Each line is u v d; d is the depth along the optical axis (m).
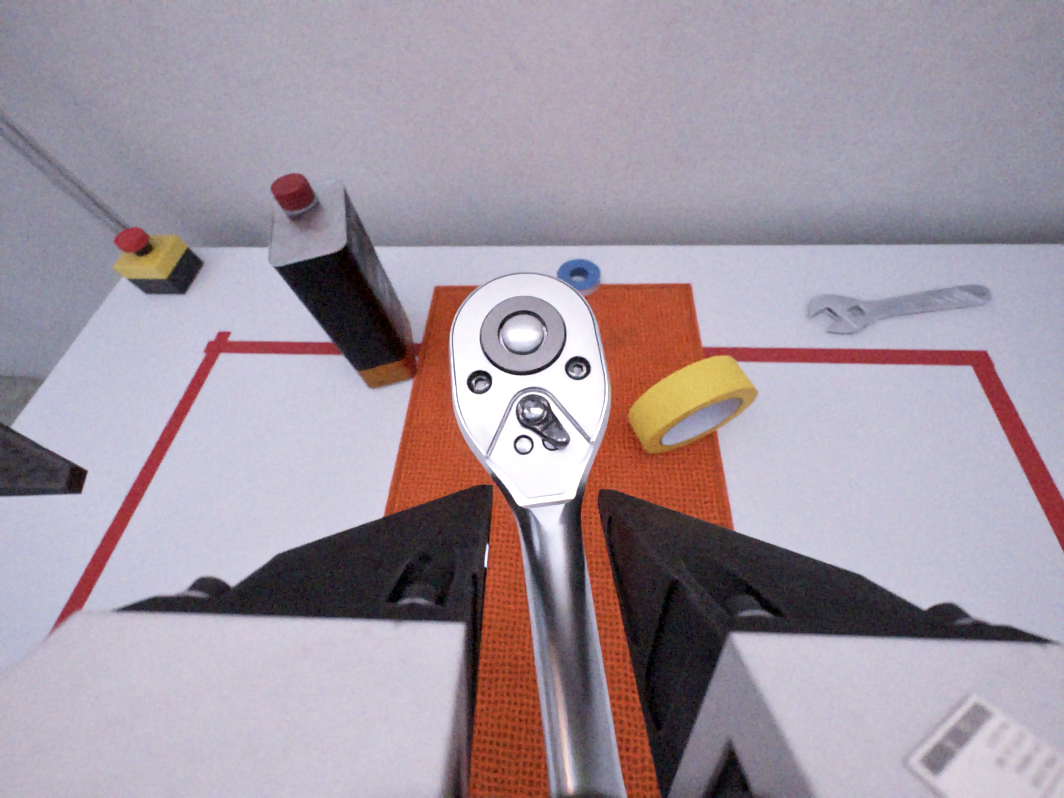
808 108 0.442
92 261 0.838
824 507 0.382
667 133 0.482
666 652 0.062
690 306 0.504
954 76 0.402
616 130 0.486
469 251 0.590
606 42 0.414
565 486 0.092
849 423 0.418
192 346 0.550
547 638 0.084
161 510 0.441
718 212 0.564
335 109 0.506
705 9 0.382
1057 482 0.374
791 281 0.511
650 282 0.531
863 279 0.503
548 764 0.080
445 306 0.540
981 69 0.395
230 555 0.410
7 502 0.462
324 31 0.436
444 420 0.459
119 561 0.418
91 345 0.568
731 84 0.432
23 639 0.390
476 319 0.106
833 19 0.377
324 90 0.488
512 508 0.095
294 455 0.458
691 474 0.405
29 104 0.552
